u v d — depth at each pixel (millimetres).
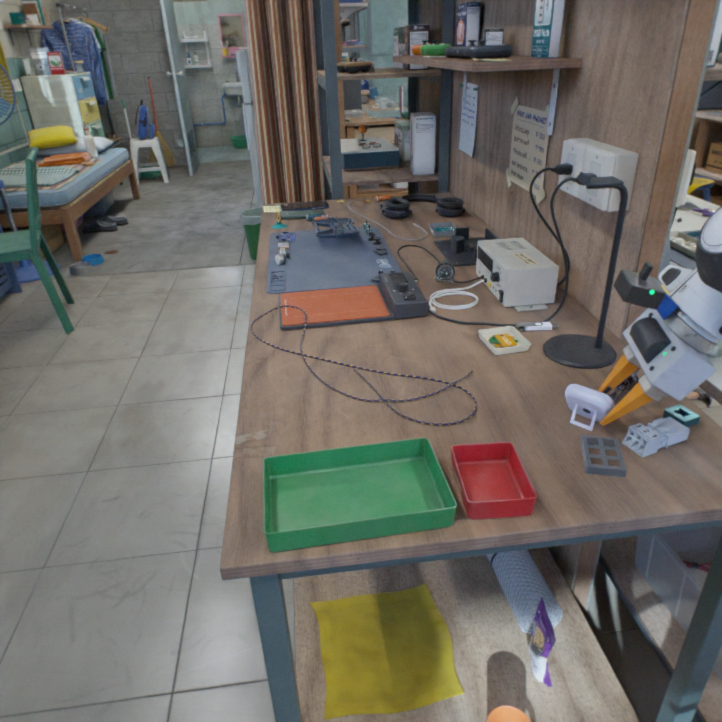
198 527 1669
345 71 1992
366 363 941
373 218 1717
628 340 742
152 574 1524
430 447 695
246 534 619
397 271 1304
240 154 7505
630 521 621
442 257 1387
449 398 840
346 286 1235
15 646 1352
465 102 1715
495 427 774
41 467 1938
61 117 5106
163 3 5510
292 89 3281
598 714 1006
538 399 830
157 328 2878
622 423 772
